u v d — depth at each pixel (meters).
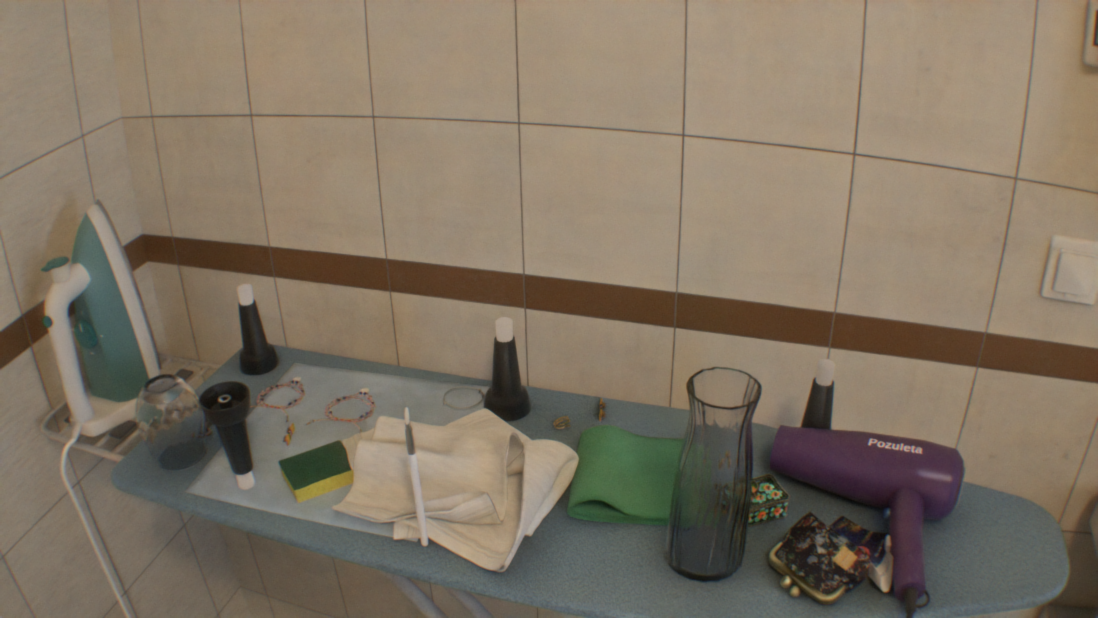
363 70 1.050
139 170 1.238
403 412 1.076
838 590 0.760
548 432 1.037
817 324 1.029
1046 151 0.839
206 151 1.181
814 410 0.941
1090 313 0.903
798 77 0.899
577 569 0.831
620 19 0.928
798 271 1.006
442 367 1.232
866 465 0.857
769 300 1.035
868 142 0.907
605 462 0.940
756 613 0.767
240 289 1.118
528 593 0.804
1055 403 0.971
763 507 0.868
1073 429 0.978
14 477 1.054
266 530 0.881
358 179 1.127
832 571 0.771
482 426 0.968
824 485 0.891
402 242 1.153
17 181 1.009
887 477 0.845
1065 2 0.754
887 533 0.851
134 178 1.249
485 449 0.942
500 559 0.828
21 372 1.060
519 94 1.007
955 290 0.952
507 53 0.986
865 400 1.057
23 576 1.070
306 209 1.175
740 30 0.894
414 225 1.135
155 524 1.397
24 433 1.073
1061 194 0.854
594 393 1.175
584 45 0.955
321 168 1.136
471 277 1.145
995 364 0.975
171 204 1.249
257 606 1.696
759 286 1.031
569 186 1.044
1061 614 1.088
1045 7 0.766
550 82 0.989
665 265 1.056
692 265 1.045
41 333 1.094
